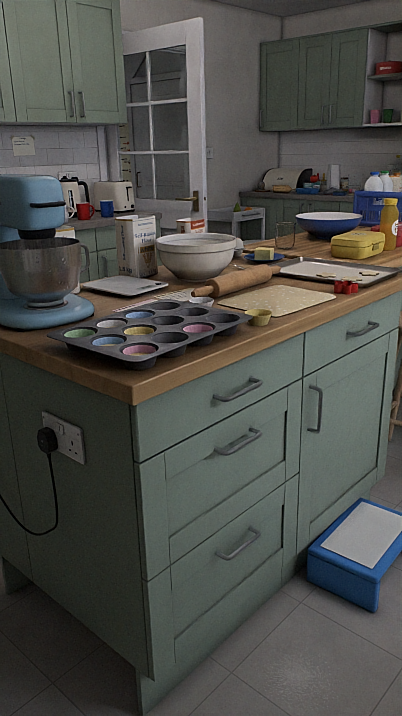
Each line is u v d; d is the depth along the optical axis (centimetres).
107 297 167.4
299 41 470.7
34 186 131.1
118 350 112.7
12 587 181.4
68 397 124.4
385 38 451.7
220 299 162.2
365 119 455.5
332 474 181.1
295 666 153.9
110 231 347.6
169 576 128.4
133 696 146.6
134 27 398.1
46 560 154.7
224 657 157.2
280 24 509.5
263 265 178.6
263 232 496.4
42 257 133.4
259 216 488.0
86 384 114.6
